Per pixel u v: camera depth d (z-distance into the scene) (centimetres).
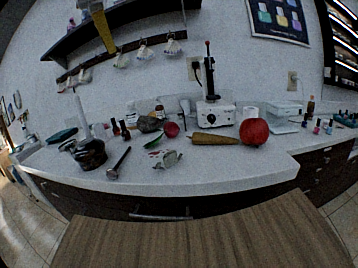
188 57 53.3
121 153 32.5
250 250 10.0
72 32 32.7
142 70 57.3
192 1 35.6
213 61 36.9
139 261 10.3
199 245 12.2
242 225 13.6
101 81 60.0
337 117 41.6
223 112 37.2
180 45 51.3
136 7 34.0
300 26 35.7
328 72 39.7
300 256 6.3
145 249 12.0
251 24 41.5
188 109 58.6
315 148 31.9
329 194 48.5
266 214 14.0
